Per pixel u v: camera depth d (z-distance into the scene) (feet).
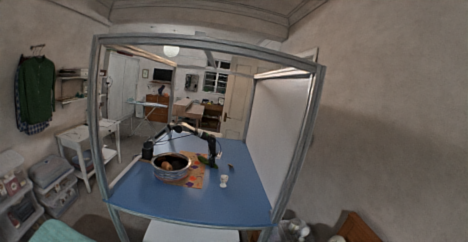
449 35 0.682
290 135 2.619
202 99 17.296
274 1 5.263
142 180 2.805
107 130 6.121
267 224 2.368
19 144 1.925
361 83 2.696
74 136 4.257
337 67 3.497
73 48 4.015
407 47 1.520
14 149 1.684
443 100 0.976
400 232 1.248
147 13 5.832
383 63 2.097
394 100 1.889
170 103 5.687
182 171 3.049
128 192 2.350
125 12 5.603
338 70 3.458
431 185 1.019
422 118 1.340
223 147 5.404
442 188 0.830
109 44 1.518
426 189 1.082
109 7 5.154
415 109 1.472
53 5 2.105
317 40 4.432
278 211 2.310
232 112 8.424
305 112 2.016
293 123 2.571
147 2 5.606
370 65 2.429
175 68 5.363
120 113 13.680
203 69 5.491
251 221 2.395
